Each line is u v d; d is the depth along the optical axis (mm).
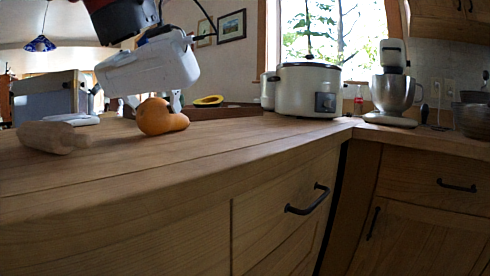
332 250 689
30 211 74
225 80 1804
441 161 400
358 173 611
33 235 69
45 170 136
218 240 226
